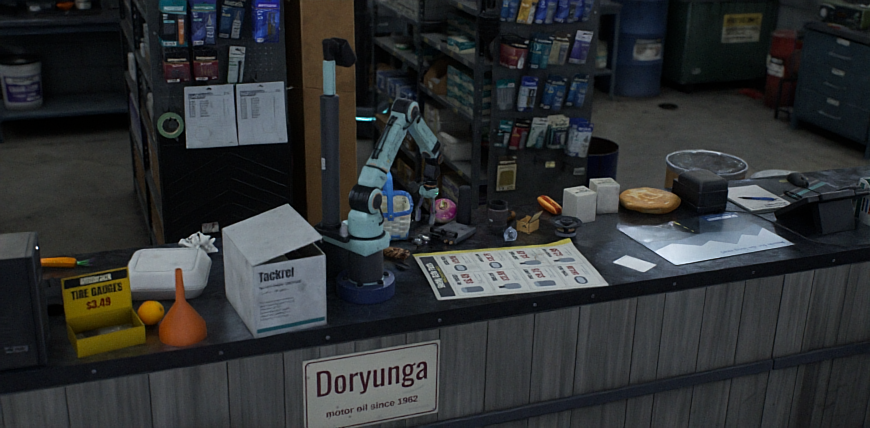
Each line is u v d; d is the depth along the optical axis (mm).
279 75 4801
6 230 5922
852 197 3543
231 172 4781
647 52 9201
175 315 2630
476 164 5465
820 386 3550
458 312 2887
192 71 4645
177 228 4778
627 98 9284
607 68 9389
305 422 2823
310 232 2709
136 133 6087
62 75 8016
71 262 3047
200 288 2861
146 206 6074
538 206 3677
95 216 6170
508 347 2994
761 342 3370
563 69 5453
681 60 9380
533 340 3020
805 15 9224
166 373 2620
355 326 2779
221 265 3110
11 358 2471
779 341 3399
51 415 2544
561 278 3080
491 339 2961
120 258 3137
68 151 7344
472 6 5311
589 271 3133
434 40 5859
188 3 4502
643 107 8997
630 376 3209
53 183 6699
